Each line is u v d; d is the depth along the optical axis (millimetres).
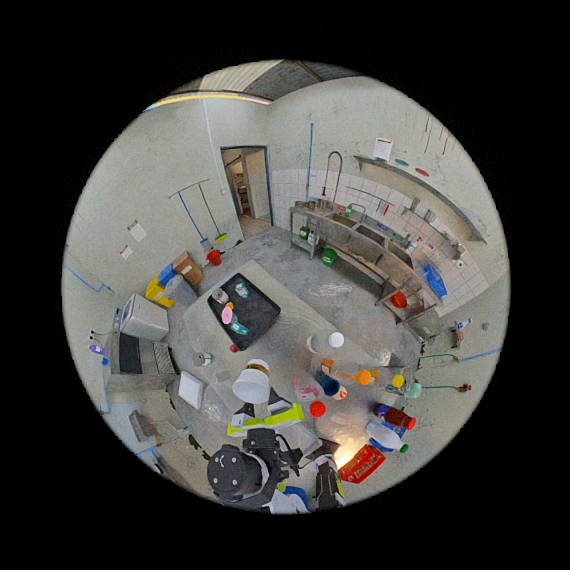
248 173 1900
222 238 1798
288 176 1432
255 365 220
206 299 584
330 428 199
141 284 861
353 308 1343
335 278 1653
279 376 367
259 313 534
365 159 477
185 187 762
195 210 1133
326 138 556
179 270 1242
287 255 1982
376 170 557
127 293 619
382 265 965
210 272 1807
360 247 1074
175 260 1252
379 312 1271
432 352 506
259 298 584
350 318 1265
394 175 443
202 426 397
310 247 1817
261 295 578
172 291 972
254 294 599
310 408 126
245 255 2031
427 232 511
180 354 934
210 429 403
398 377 121
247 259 1956
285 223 2462
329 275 1690
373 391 269
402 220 728
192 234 1344
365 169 642
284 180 1552
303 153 924
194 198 990
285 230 2584
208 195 1127
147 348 511
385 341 1015
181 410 442
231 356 409
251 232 2605
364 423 174
